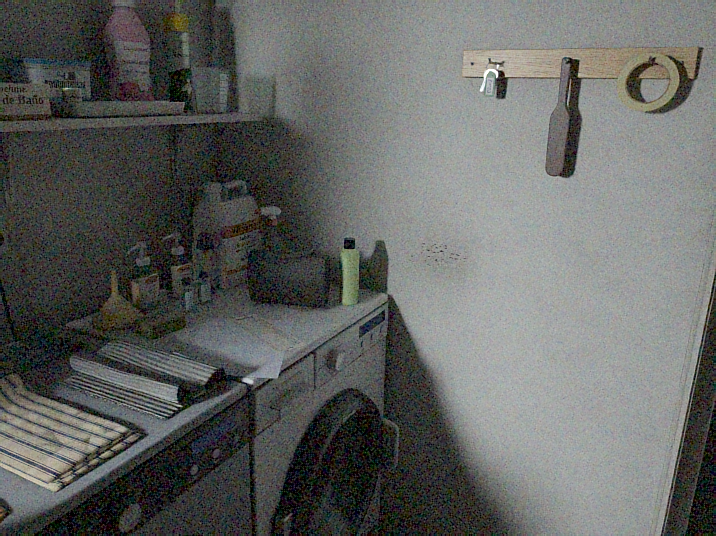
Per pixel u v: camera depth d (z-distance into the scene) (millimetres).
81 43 1356
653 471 1399
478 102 1385
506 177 1397
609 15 1213
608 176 1288
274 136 1689
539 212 1379
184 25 1497
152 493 917
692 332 1283
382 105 1504
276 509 1266
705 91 1165
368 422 1545
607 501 1472
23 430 919
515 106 1347
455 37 1374
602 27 1224
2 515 744
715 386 1396
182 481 975
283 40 1598
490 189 1422
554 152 1283
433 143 1463
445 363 1600
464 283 1515
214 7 1680
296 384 1250
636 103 1180
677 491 1502
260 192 1763
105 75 1424
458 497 1686
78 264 1440
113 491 846
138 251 1599
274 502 1254
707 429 1428
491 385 1549
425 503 1749
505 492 1608
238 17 1649
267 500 1228
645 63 1167
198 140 1732
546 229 1381
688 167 1211
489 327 1512
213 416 1031
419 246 1551
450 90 1410
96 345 1248
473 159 1424
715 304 1275
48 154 1327
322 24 1530
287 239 1757
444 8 1370
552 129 1273
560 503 1536
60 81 1213
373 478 1616
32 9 1245
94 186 1446
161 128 1602
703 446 1442
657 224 1265
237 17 1651
